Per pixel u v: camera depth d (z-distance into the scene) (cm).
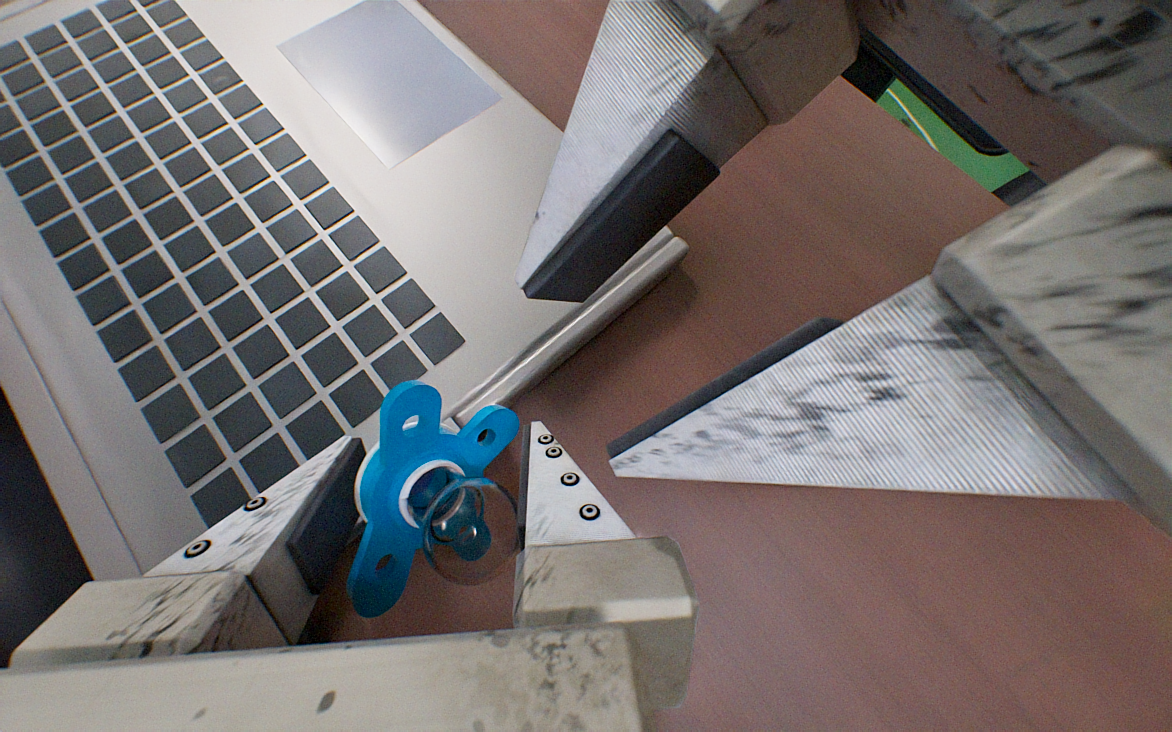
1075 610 14.7
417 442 8.9
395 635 14.2
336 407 14.9
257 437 14.5
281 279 16.4
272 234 17.0
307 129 18.9
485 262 16.9
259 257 16.7
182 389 15.0
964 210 20.1
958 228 19.7
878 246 19.3
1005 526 15.6
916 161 21.0
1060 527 15.6
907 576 15.0
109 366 15.3
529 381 15.5
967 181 20.6
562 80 22.4
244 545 6.8
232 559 6.6
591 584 5.5
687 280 18.6
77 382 15.1
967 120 46.1
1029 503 15.8
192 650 5.2
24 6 21.1
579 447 16.3
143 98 19.3
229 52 20.3
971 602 14.8
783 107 5.2
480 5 24.1
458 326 16.0
